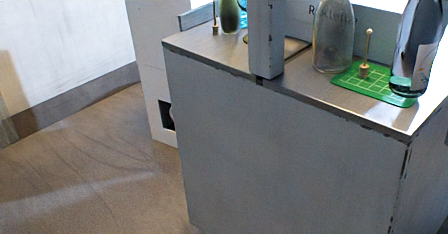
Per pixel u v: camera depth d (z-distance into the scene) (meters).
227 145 1.170
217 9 1.278
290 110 0.937
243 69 0.996
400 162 0.795
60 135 2.234
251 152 1.107
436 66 0.960
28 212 1.776
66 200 1.824
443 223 1.616
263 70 0.940
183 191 1.834
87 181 1.920
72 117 2.375
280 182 1.078
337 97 0.872
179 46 1.124
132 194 1.834
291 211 1.100
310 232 1.084
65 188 1.888
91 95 2.450
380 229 0.908
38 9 2.056
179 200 1.790
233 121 1.101
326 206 0.996
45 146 2.159
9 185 1.924
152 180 1.903
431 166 0.990
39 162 2.052
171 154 2.052
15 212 1.780
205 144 1.247
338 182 0.933
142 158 2.038
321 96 0.878
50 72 2.213
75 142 2.175
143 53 1.874
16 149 2.150
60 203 1.811
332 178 0.940
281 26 0.897
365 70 0.916
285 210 1.117
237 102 1.055
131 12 1.785
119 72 2.542
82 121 2.335
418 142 0.812
